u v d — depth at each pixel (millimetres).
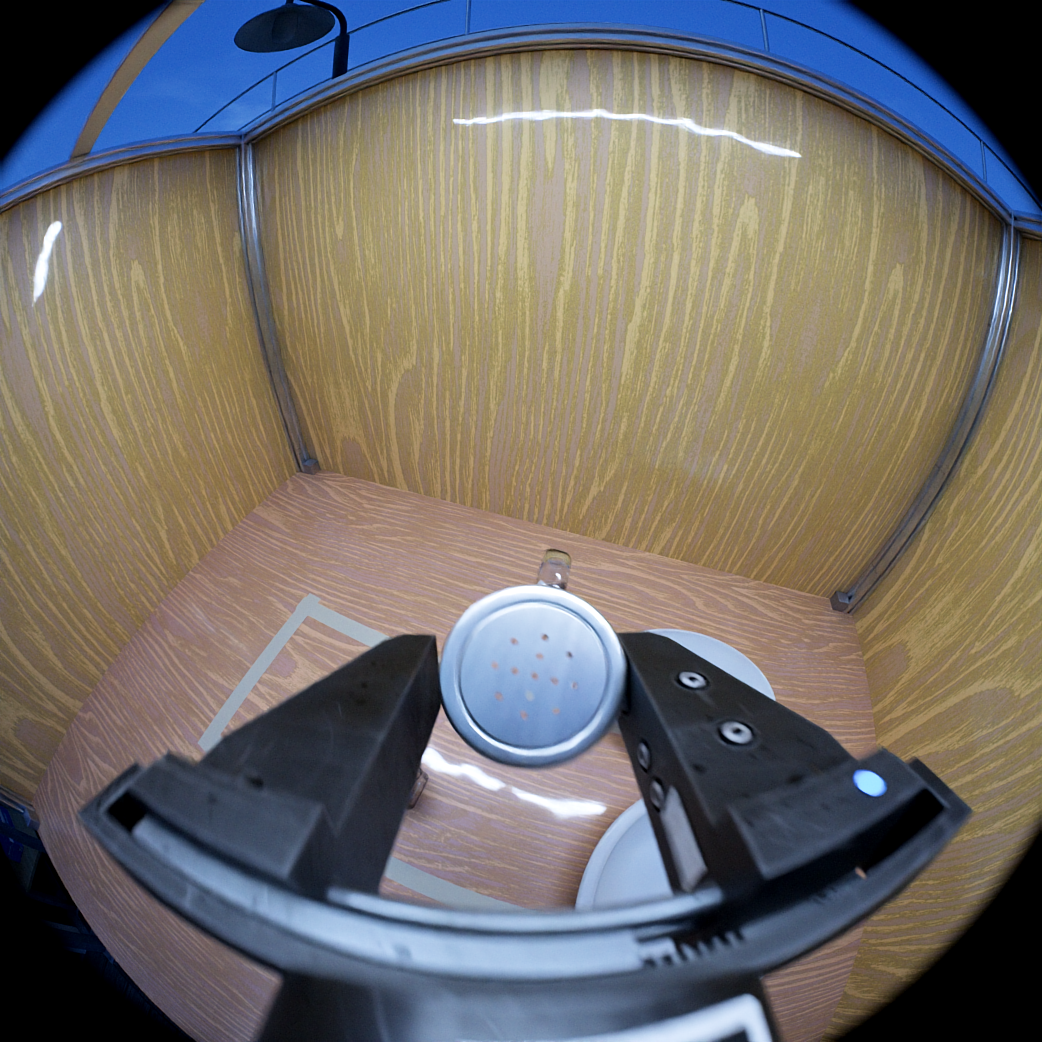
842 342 300
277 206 413
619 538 633
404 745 71
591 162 289
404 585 567
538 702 84
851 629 472
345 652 470
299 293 524
